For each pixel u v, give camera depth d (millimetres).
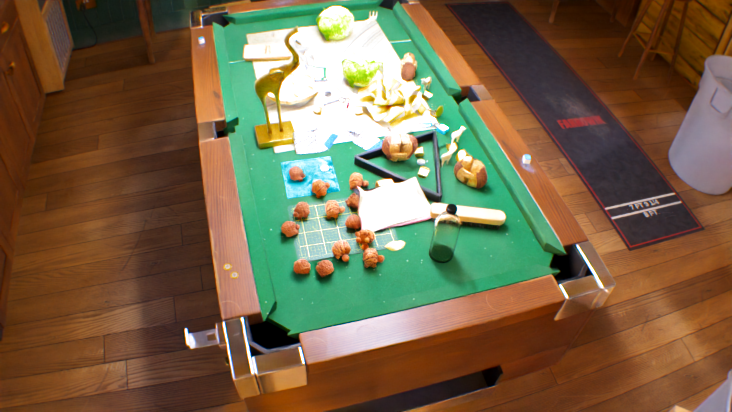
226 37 2363
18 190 2528
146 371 2132
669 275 2601
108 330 2239
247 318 1408
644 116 3491
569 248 1640
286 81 2081
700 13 3532
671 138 3357
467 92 2154
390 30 2455
